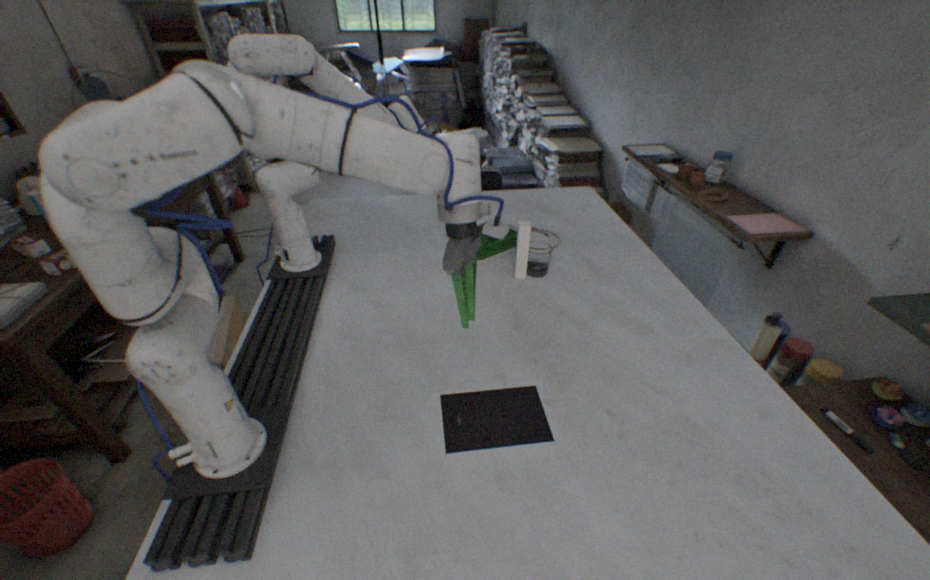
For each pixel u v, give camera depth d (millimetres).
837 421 1056
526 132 3624
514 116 4012
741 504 748
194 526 677
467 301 745
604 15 2750
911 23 1082
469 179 633
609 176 2849
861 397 1135
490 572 660
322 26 5984
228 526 677
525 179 3354
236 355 1054
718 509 741
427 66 5532
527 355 1052
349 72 5930
